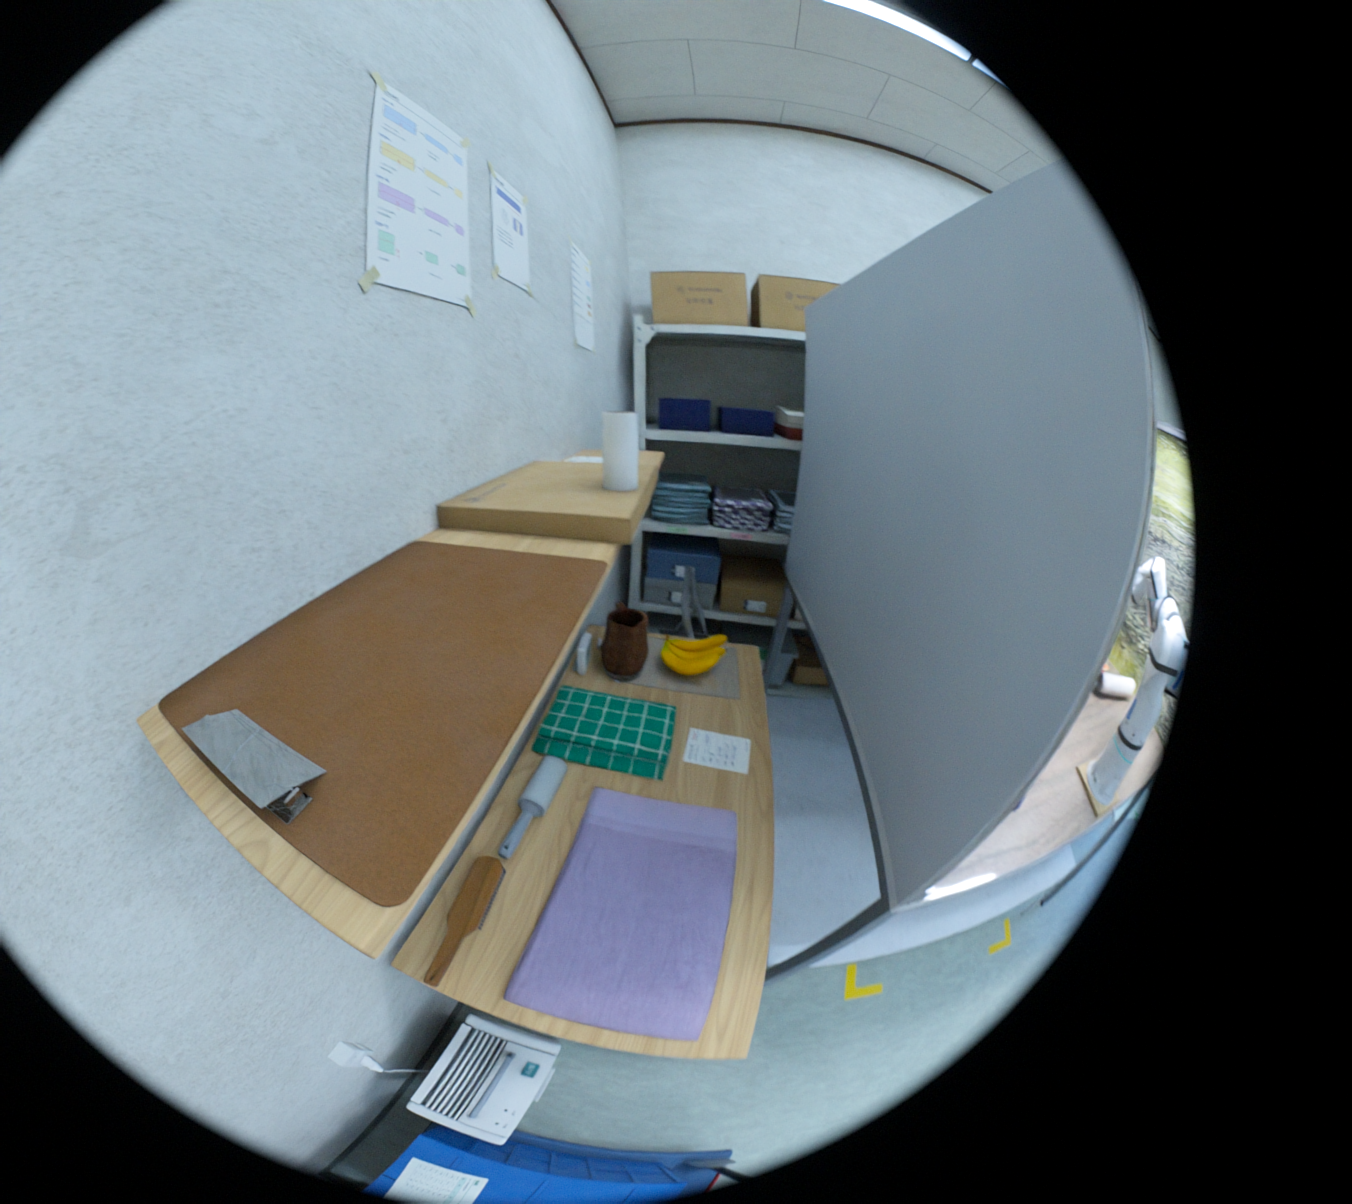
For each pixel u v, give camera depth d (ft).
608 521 1.345
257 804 0.392
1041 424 0.575
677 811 2.094
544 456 2.731
